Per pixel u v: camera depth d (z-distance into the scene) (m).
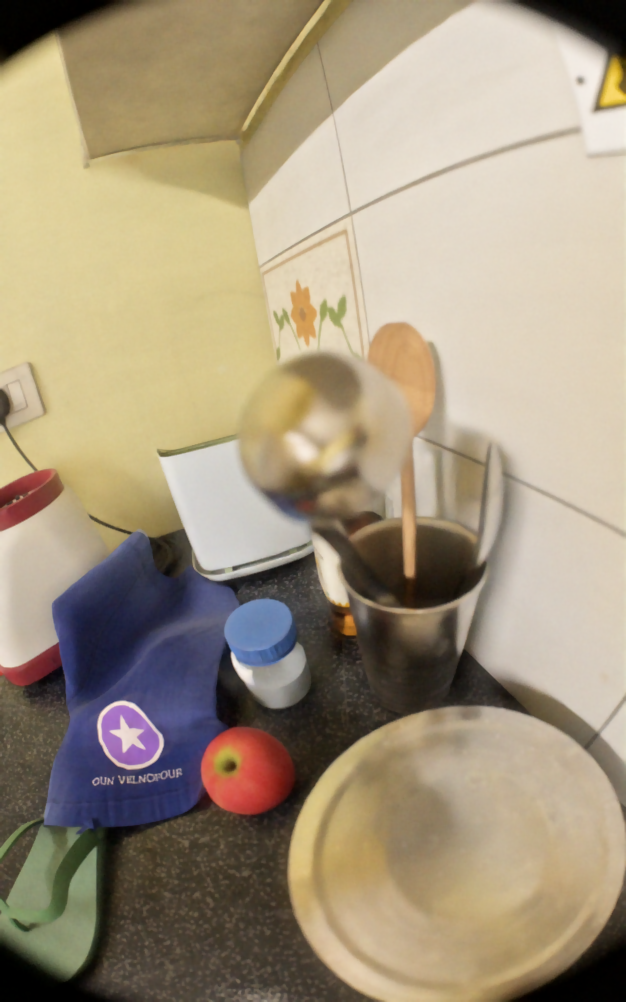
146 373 0.519
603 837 0.112
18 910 0.104
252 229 0.486
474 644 0.320
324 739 0.283
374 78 0.159
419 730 0.208
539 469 0.200
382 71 0.149
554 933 0.076
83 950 0.103
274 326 0.543
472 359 0.220
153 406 0.544
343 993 0.098
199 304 0.508
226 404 0.591
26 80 0.210
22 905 0.122
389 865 0.133
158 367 0.523
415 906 0.110
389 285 0.266
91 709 0.279
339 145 0.234
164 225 0.433
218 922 0.148
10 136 0.256
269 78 0.239
